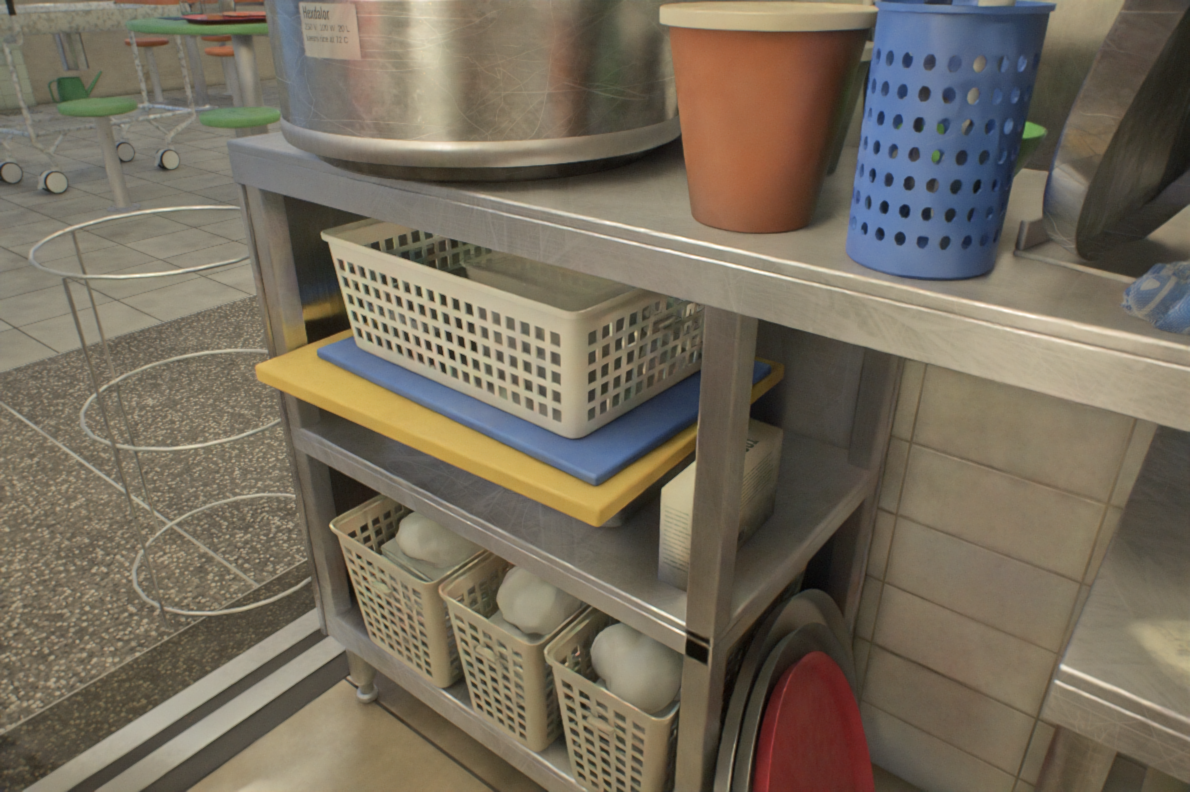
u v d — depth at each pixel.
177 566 1.556
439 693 1.067
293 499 1.750
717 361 0.614
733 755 0.830
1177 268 0.465
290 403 1.037
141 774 1.153
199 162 4.649
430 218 0.746
